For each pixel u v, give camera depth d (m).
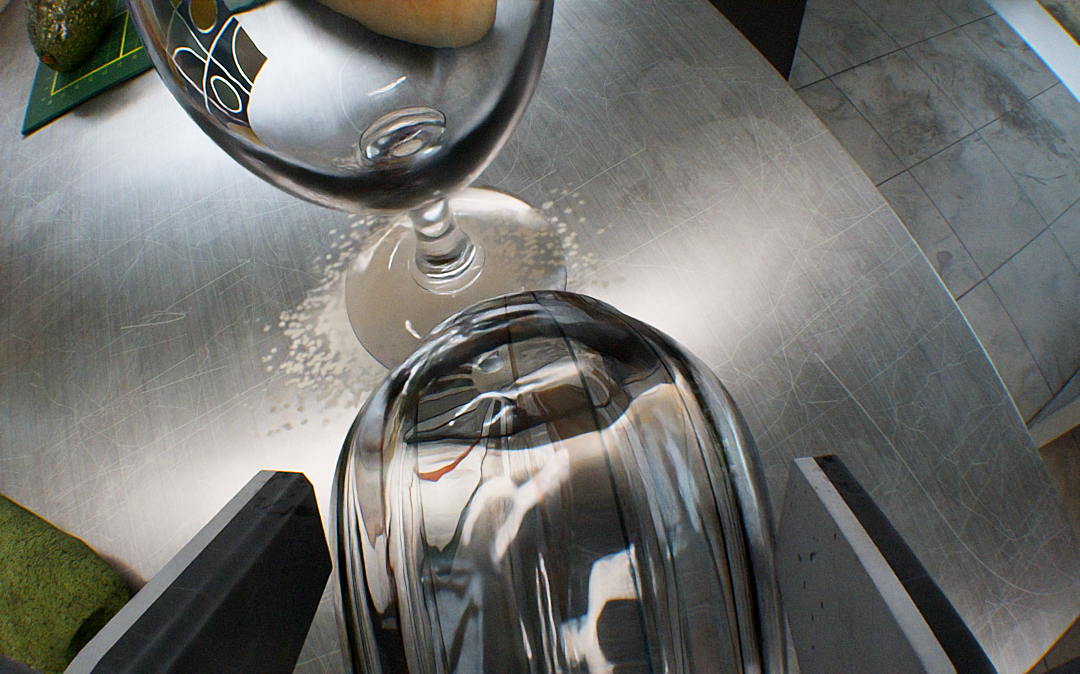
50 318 0.247
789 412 0.180
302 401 0.210
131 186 0.274
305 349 0.219
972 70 1.304
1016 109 1.224
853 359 0.183
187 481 0.203
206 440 0.209
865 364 0.181
